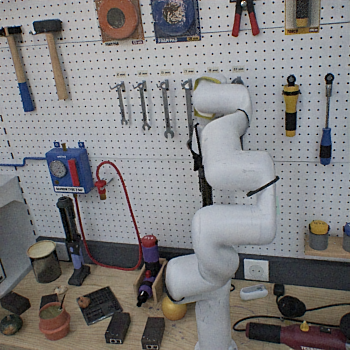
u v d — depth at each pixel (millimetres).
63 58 1344
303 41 1122
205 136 904
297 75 1163
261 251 1446
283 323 1281
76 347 1274
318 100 1176
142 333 1300
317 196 1301
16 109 1482
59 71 1333
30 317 1417
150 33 1229
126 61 1288
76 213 1611
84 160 1450
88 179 1480
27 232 1732
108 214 1568
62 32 1307
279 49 1147
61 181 1484
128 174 1465
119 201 1527
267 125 1249
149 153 1405
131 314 1382
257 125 1257
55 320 1273
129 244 1591
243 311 1344
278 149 1271
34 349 1287
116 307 1403
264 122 1247
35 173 1583
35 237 1729
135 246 1574
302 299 1368
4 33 1331
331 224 1328
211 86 1013
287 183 1310
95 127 1421
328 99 1141
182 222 1488
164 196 1462
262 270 1431
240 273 1475
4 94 1469
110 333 1265
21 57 1386
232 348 1157
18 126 1511
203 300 1111
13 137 1539
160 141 1374
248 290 1388
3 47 1390
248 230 817
